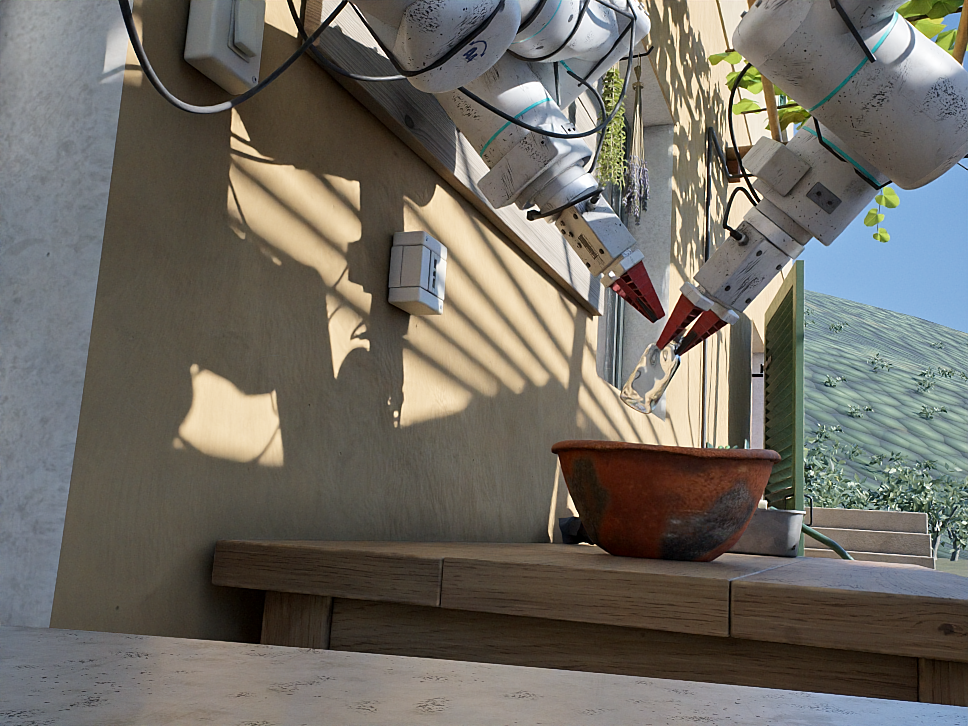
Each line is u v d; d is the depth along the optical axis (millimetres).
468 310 1233
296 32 854
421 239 1009
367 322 976
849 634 543
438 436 1140
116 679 330
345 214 935
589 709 327
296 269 852
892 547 7107
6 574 609
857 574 878
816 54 746
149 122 674
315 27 852
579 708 327
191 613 711
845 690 571
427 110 1065
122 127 657
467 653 664
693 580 581
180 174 705
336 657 409
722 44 3816
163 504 683
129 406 652
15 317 650
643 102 2645
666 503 915
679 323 938
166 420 687
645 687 382
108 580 632
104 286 638
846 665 573
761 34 755
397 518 1036
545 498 1546
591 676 401
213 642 433
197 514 718
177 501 697
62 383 623
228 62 711
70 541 608
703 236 3287
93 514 620
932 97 742
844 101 760
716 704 354
